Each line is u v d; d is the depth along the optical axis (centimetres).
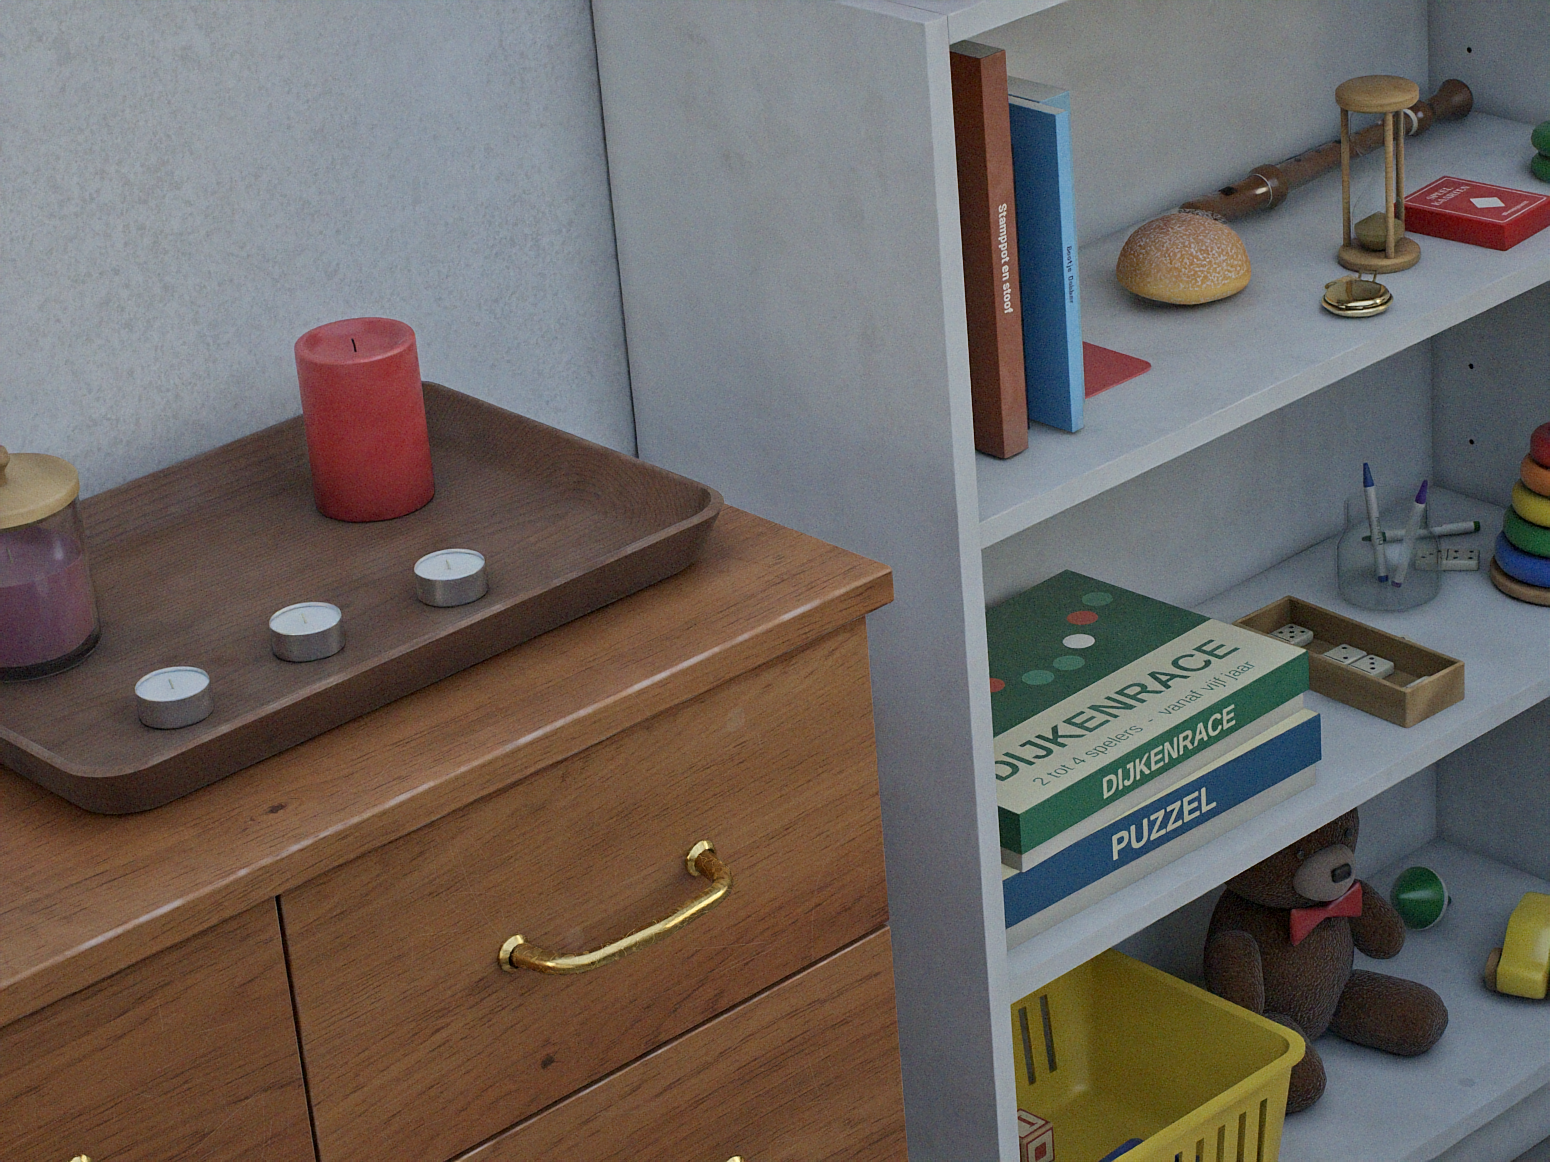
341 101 237.2
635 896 210.0
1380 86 269.3
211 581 218.6
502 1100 207.4
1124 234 283.1
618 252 254.6
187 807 196.1
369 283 242.3
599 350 256.5
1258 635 273.7
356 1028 199.1
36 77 222.4
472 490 227.0
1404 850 328.8
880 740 251.7
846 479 245.1
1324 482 308.2
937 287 232.4
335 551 220.9
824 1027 223.0
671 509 219.3
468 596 213.1
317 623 209.3
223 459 228.0
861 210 235.1
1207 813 267.0
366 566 218.8
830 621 212.7
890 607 246.2
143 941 186.8
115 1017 188.5
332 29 235.3
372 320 225.4
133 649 211.6
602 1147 213.4
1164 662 271.1
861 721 218.3
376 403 221.1
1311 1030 300.8
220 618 214.2
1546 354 304.1
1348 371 261.2
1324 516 309.3
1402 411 312.5
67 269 227.3
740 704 211.5
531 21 245.4
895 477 241.4
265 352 238.4
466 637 205.3
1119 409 254.7
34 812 196.9
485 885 202.4
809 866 218.6
